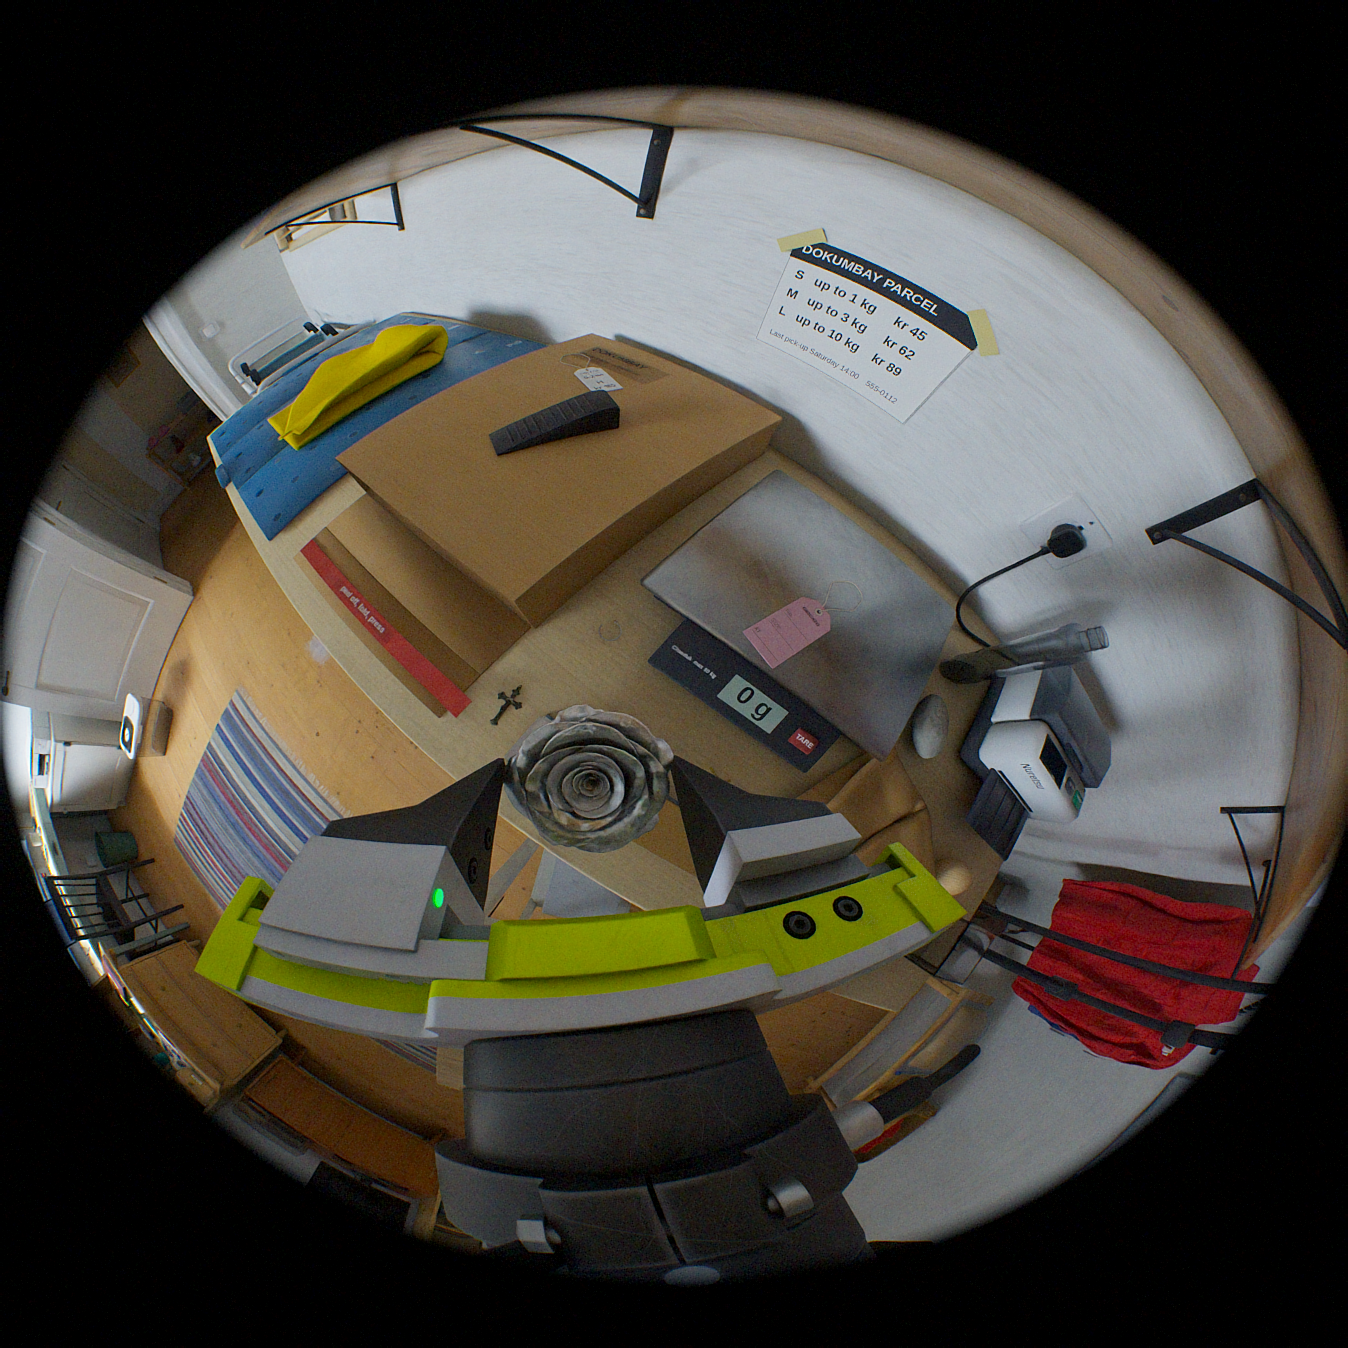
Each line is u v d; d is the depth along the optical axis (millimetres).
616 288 251
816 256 138
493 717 275
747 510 315
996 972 889
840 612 310
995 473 246
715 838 89
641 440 279
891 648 315
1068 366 105
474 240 176
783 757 299
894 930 62
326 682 971
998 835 297
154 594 574
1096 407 116
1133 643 242
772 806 97
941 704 330
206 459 801
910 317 158
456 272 249
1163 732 256
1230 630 113
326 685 969
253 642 910
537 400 271
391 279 257
